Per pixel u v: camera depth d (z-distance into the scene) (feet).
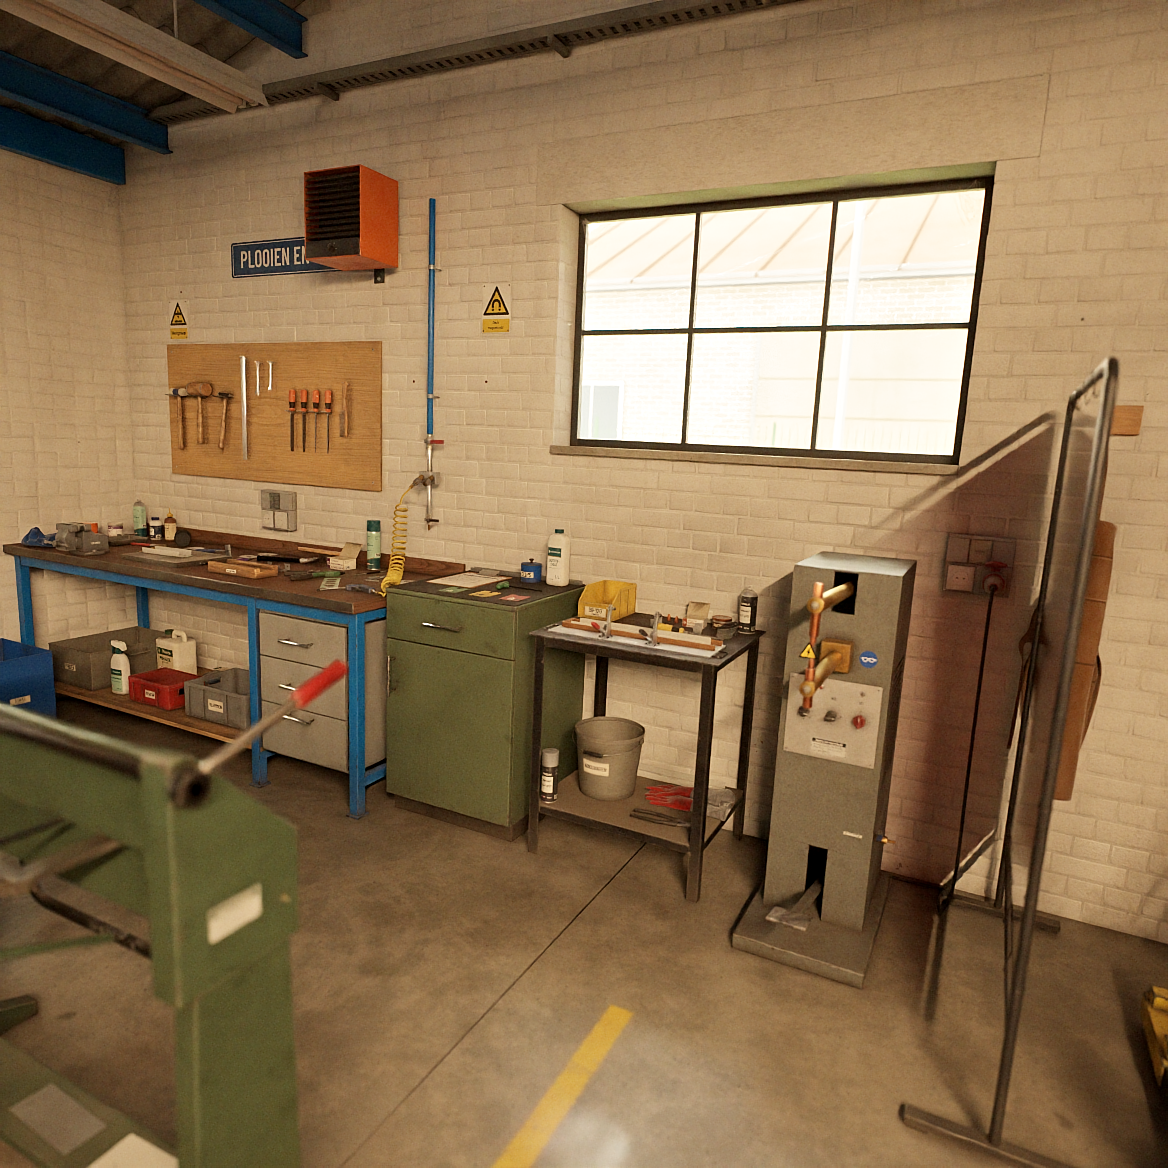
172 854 3.689
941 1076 6.790
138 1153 5.042
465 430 12.027
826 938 8.368
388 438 12.705
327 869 9.545
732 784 10.877
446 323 11.926
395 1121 6.095
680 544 10.743
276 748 11.375
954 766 9.580
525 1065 6.699
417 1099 6.305
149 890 3.799
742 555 10.392
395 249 11.827
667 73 9.978
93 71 12.523
